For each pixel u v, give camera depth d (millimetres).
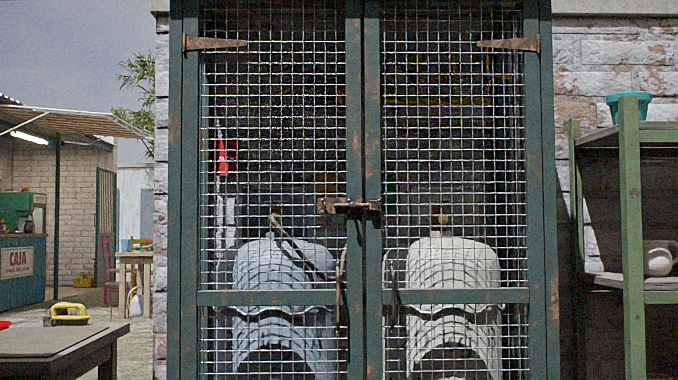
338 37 2065
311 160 2044
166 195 2024
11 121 9873
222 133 2014
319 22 2064
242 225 1770
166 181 2023
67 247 12043
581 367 2014
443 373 1597
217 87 2043
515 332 2029
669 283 1666
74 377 2336
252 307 1669
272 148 2038
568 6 2074
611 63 2086
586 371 2029
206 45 1611
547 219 1616
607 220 2057
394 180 2020
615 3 2080
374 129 1614
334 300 1589
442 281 1610
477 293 1600
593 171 2068
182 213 1589
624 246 1679
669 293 1660
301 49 2058
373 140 1612
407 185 1794
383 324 1796
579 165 2048
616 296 2045
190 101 1604
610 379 2029
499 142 2027
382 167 2023
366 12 1629
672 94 2086
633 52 2089
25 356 2050
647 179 2068
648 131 1681
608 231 2055
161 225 2017
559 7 2073
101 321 7308
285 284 1669
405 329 1709
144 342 5701
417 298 1595
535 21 1641
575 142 2023
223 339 1589
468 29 2077
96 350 2571
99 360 2605
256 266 1676
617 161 2072
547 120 1630
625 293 1674
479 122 2056
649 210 2062
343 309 2018
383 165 2007
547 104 1632
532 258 1608
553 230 1615
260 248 1702
